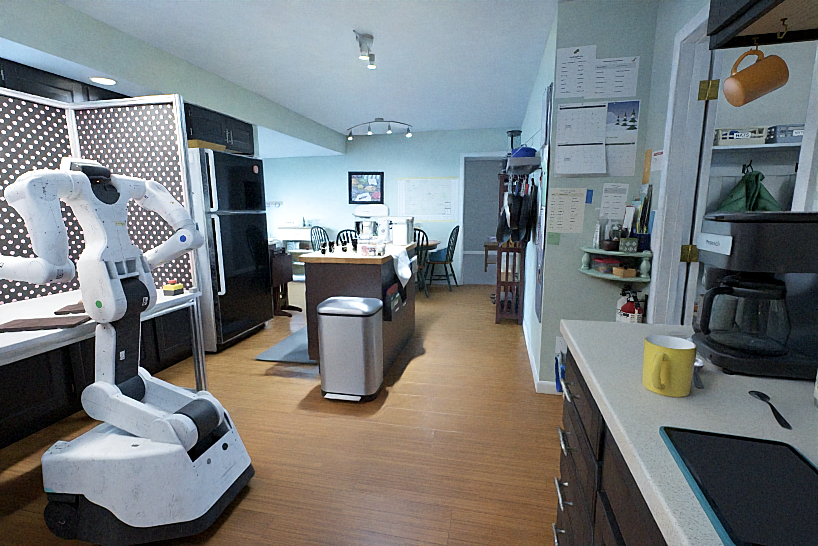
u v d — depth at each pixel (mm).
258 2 2287
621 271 2212
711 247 878
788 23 955
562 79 2382
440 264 6506
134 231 2269
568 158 2403
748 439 590
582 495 995
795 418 666
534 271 3251
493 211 10354
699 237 931
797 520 440
